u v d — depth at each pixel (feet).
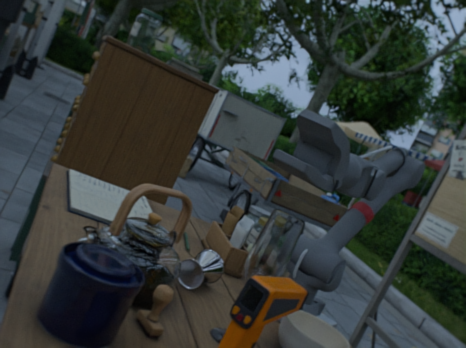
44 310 1.974
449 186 9.544
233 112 21.537
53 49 45.293
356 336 10.248
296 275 3.320
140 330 2.292
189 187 20.030
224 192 22.636
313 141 2.699
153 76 6.200
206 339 2.501
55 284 1.958
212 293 3.125
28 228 6.304
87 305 1.910
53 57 45.159
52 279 1.994
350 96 112.138
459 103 92.439
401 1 30.746
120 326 2.067
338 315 12.779
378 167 3.376
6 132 15.211
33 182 11.883
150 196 6.590
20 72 28.796
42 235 2.800
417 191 129.447
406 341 13.309
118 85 6.129
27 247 2.581
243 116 21.689
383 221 22.452
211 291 3.149
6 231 8.717
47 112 21.647
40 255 2.555
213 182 23.917
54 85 32.075
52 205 3.329
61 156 6.187
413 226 9.949
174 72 6.224
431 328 14.669
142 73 6.160
